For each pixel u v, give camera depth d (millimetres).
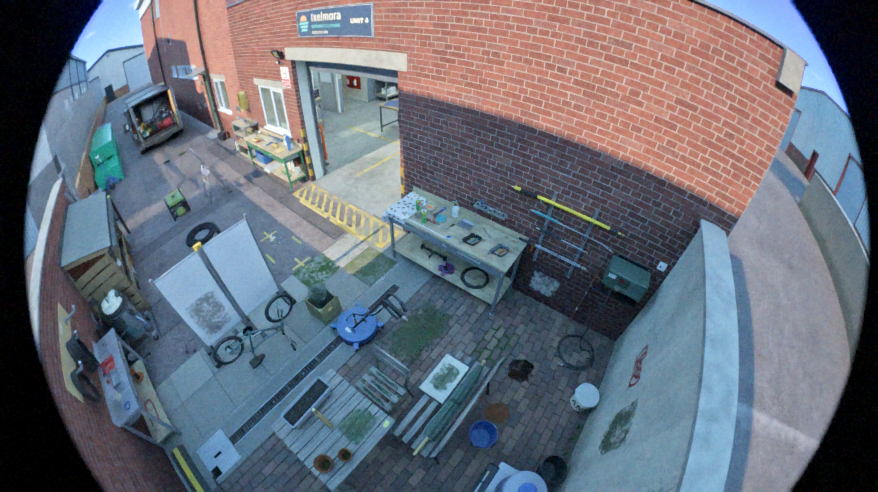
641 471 1295
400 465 2625
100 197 3419
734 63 1465
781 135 1456
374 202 5735
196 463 2206
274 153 5515
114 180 6170
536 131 2909
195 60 7066
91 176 5411
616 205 2818
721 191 2068
